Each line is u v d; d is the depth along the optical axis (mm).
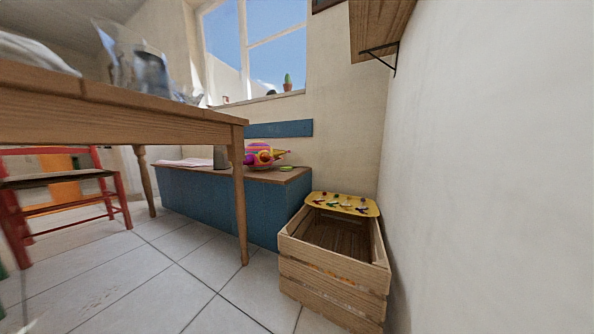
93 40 2169
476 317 161
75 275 625
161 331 436
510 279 131
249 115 1194
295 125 994
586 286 90
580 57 99
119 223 1046
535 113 122
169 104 329
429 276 256
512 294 128
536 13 127
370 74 767
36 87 193
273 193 684
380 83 754
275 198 684
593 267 88
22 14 1739
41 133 214
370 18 482
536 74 123
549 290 106
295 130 1000
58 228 729
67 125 233
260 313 482
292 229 611
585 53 97
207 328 443
